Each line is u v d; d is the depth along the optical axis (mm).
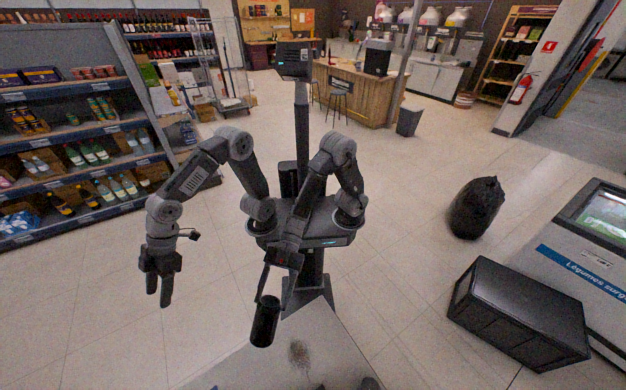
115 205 2501
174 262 546
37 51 1980
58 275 2007
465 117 4969
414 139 4123
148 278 590
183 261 2124
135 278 1988
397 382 1444
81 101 2305
